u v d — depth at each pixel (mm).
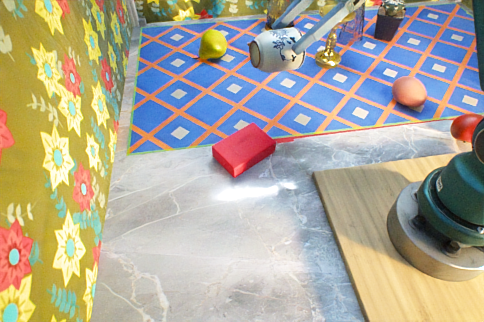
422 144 643
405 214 468
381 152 629
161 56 851
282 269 479
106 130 599
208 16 985
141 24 954
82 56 523
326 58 804
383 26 865
